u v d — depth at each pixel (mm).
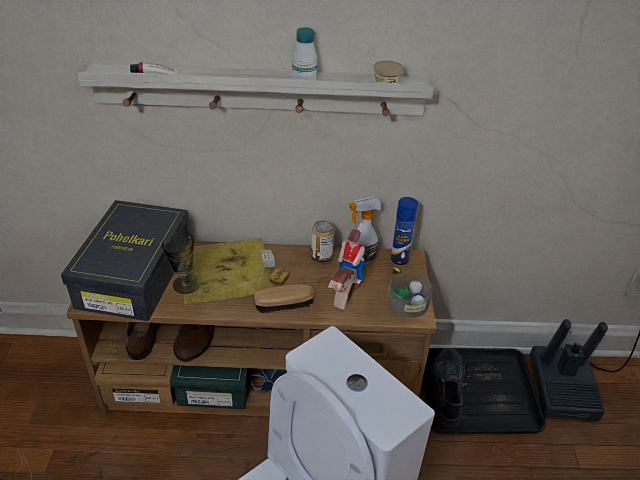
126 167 1846
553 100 1686
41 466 1859
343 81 1561
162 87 1577
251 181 1869
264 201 1913
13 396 2048
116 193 1905
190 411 2020
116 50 1622
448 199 1895
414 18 1556
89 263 1670
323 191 1886
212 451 1922
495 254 2026
